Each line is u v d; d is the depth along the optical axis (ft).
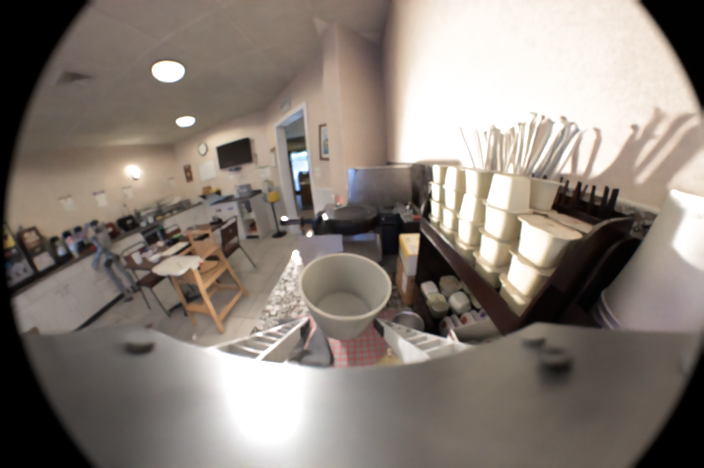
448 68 1.305
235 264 7.644
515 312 0.348
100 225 3.293
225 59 3.181
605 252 0.235
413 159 3.057
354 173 2.453
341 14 2.552
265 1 1.718
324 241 1.726
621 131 0.225
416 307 1.291
